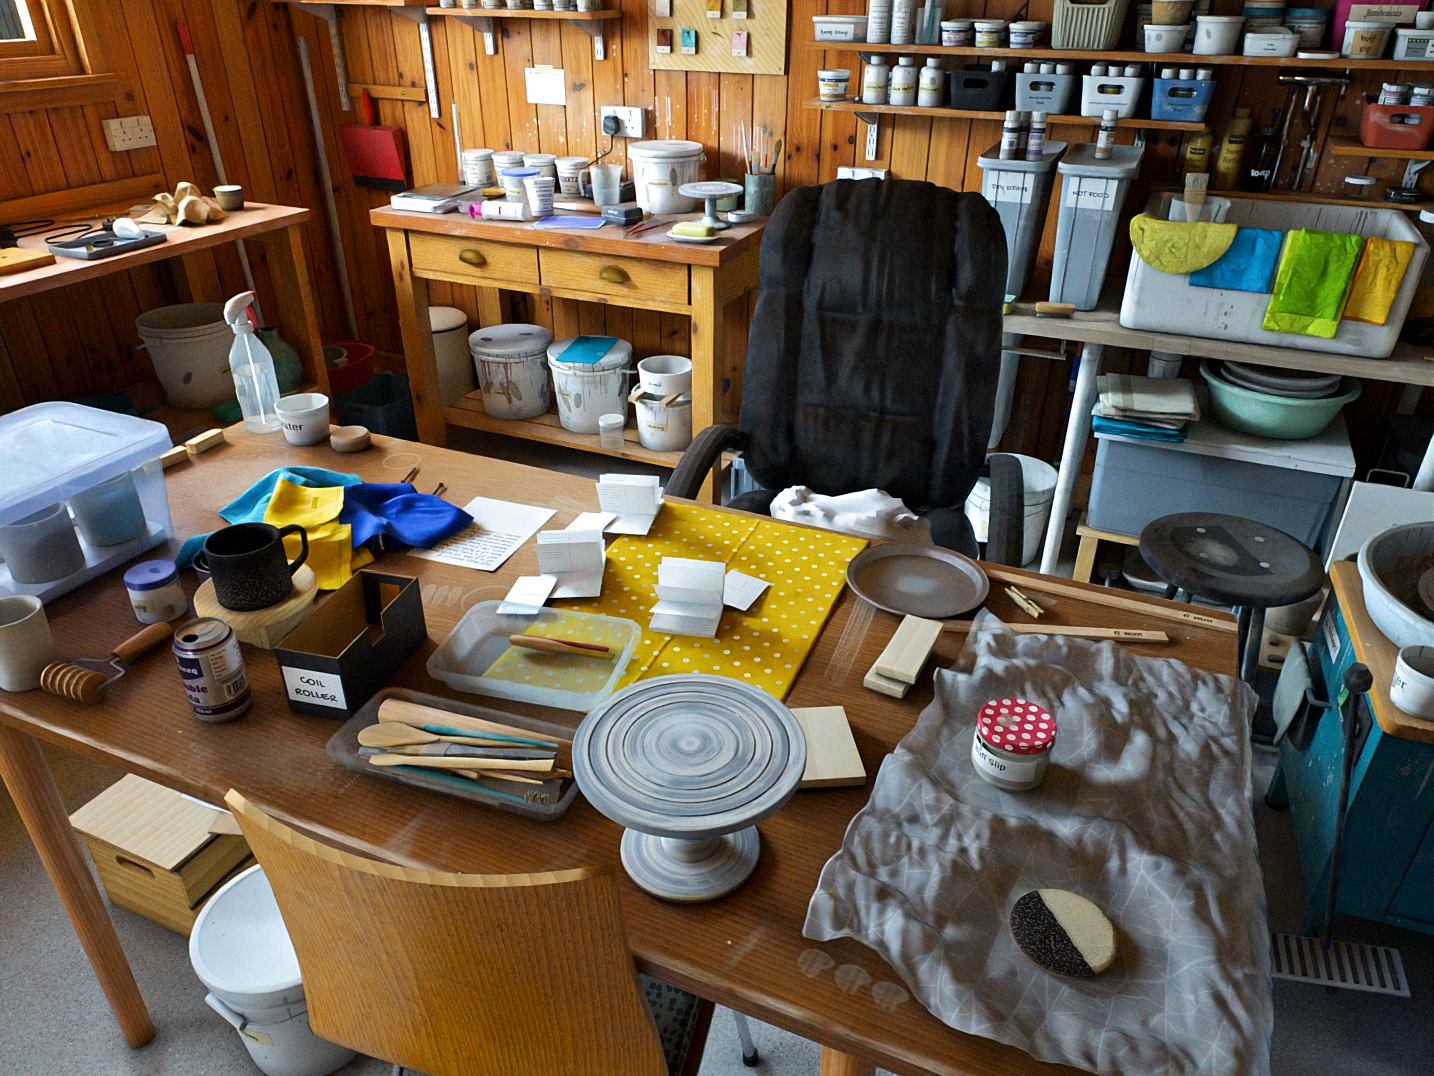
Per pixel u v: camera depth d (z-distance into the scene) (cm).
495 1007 95.1
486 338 352.3
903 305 209.6
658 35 313.5
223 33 343.2
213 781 109.8
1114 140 278.9
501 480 174.5
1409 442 252.5
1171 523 205.0
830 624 137.0
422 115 362.8
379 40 356.0
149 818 178.0
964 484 214.8
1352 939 183.7
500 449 366.1
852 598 142.7
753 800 88.8
